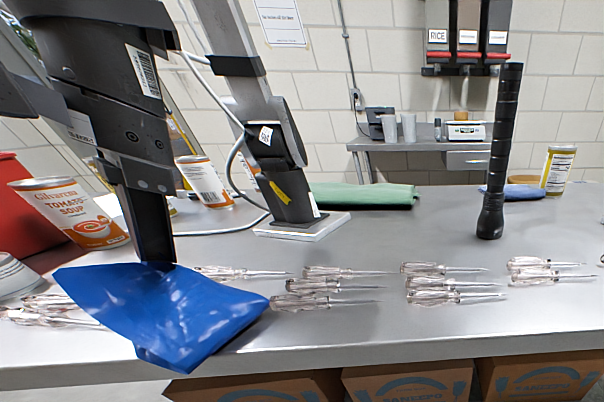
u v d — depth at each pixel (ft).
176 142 11.446
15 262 1.071
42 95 0.546
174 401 2.152
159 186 0.616
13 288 1.051
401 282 1.158
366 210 1.949
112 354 0.818
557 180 2.127
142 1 0.554
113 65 0.569
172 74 5.502
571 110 6.633
